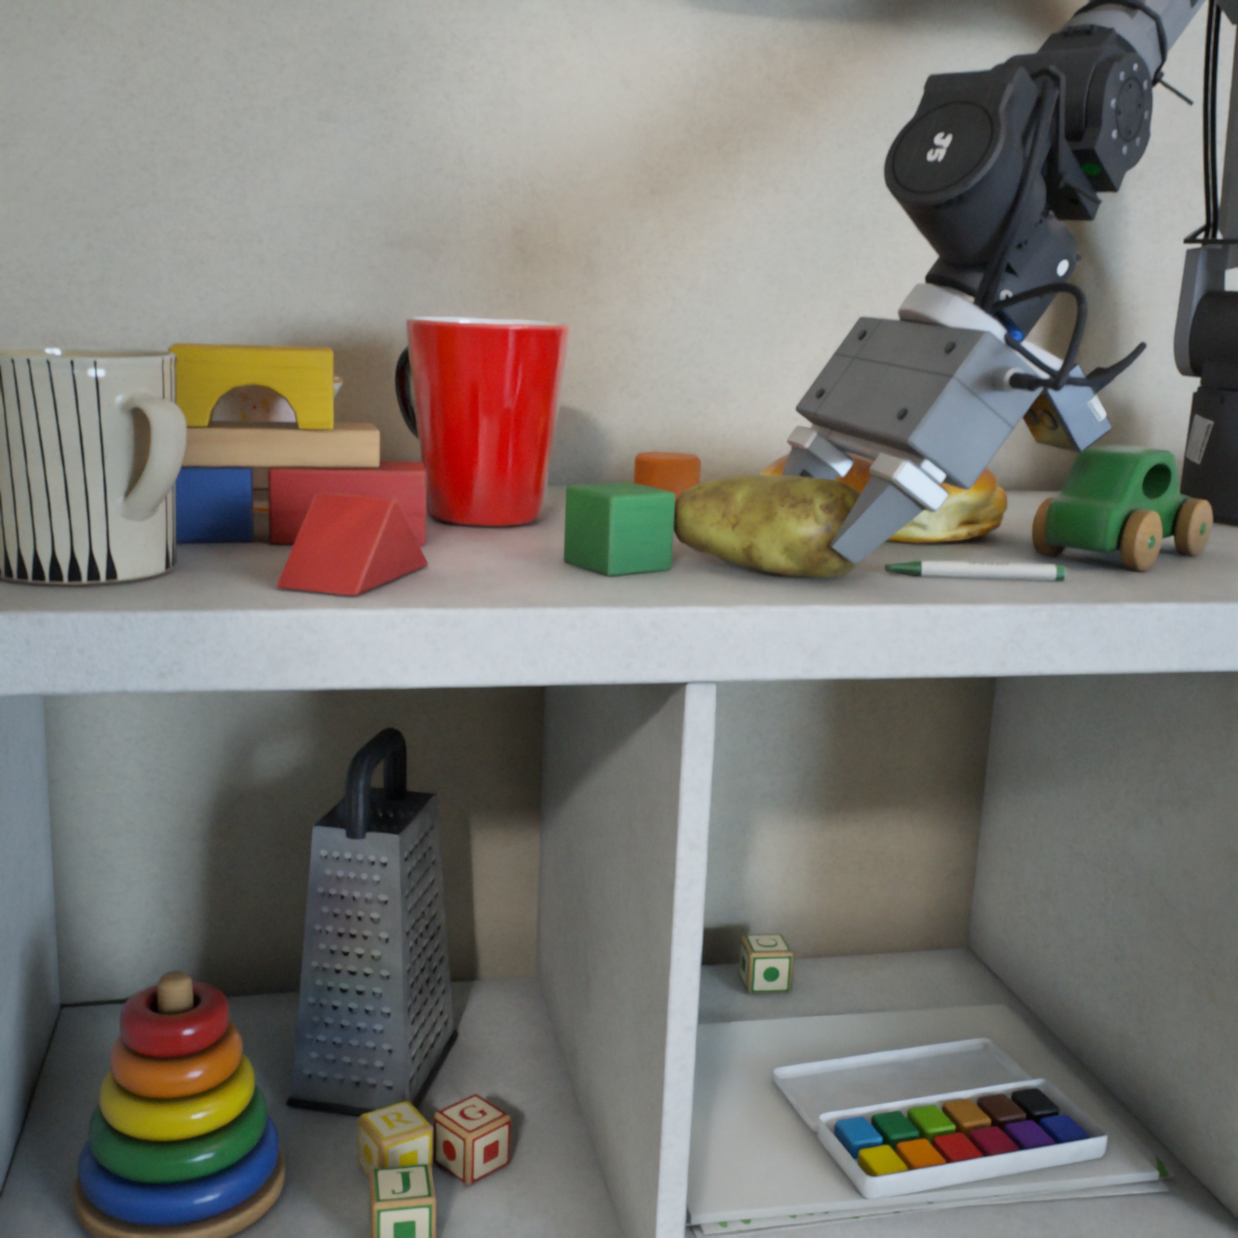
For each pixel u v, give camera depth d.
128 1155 0.752
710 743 0.653
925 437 0.642
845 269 1.011
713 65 0.958
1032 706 1.046
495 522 0.805
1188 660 0.694
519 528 0.811
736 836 1.099
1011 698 1.076
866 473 0.825
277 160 0.913
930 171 0.640
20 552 0.613
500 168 0.944
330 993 0.877
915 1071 0.944
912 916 1.151
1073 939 0.993
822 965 1.112
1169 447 1.101
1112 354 1.072
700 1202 0.803
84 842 0.990
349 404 0.959
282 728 1.001
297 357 0.712
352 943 0.870
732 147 0.974
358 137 0.920
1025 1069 0.957
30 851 0.897
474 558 0.719
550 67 0.936
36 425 0.597
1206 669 0.698
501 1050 0.969
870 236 1.010
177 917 1.017
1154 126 1.037
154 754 0.986
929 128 0.650
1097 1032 0.964
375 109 0.918
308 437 0.723
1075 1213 0.822
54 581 0.615
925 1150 0.837
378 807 0.936
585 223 0.964
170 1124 0.752
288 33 0.897
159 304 0.918
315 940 0.874
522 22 0.925
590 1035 0.867
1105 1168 0.851
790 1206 0.803
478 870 1.059
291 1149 0.850
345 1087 0.885
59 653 0.576
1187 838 0.863
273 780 1.008
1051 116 0.644
